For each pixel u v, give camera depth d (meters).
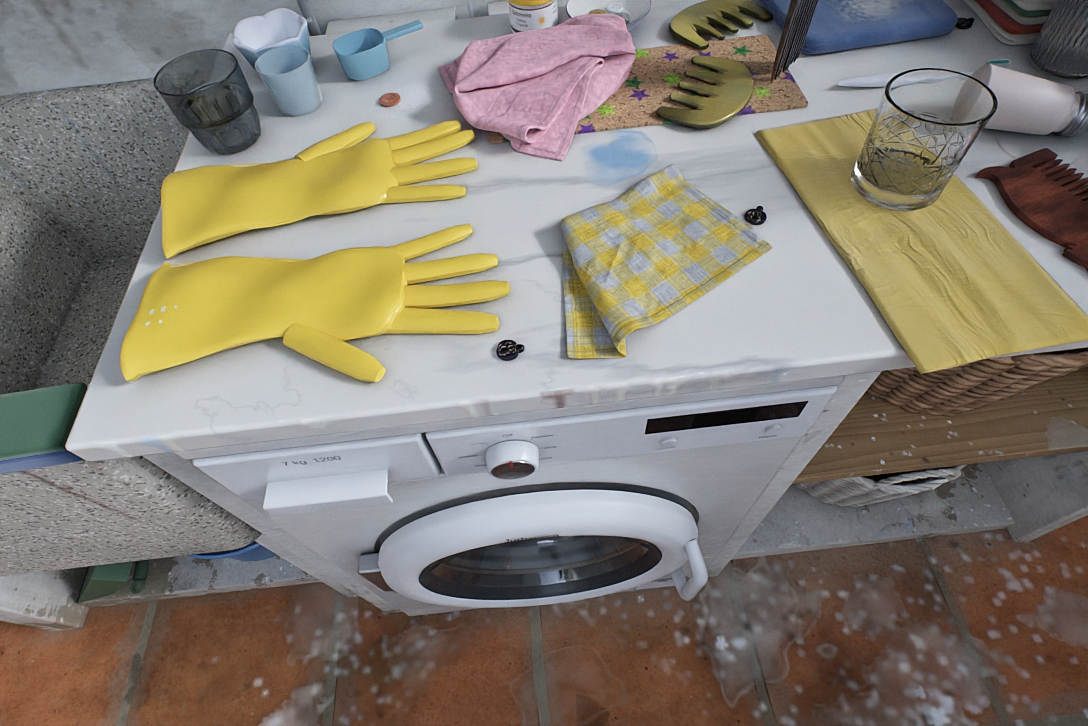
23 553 0.724
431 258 0.547
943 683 1.089
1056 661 1.096
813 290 0.497
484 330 0.488
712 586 1.211
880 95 0.639
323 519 0.684
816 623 1.159
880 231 0.525
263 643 1.207
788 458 0.703
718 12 0.744
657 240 0.531
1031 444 0.860
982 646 1.118
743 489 0.734
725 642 1.150
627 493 0.682
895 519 1.221
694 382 0.465
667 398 0.511
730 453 0.633
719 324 0.484
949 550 1.218
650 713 1.094
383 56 0.714
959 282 0.488
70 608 1.218
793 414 0.556
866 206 0.544
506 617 1.204
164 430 0.462
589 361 0.472
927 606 1.162
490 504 0.655
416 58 0.745
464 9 0.822
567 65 0.650
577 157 0.615
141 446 0.468
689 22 0.730
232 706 1.147
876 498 1.094
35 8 0.771
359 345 0.496
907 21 0.680
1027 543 1.216
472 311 0.498
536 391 0.460
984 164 0.568
